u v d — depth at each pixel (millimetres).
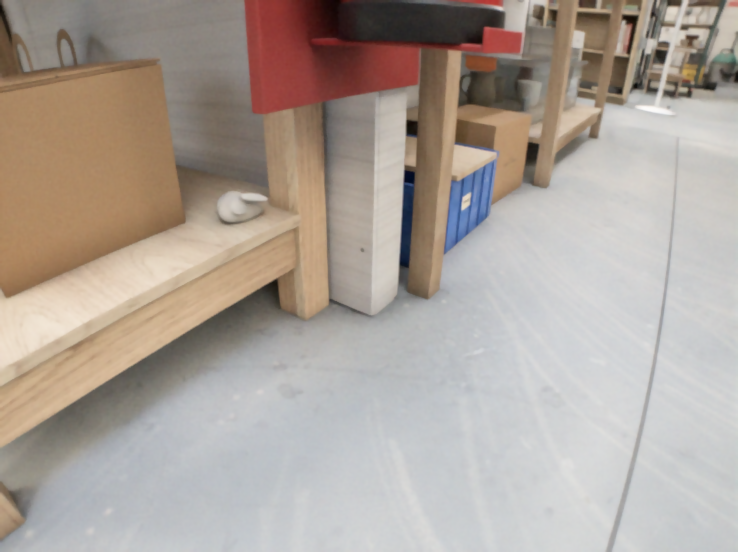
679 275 856
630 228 1058
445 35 314
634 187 1349
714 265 896
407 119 1477
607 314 739
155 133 529
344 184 646
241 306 772
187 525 430
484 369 631
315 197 646
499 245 962
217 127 761
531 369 628
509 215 1106
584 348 663
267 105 392
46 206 457
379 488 472
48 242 473
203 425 548
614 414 546
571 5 1003
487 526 427
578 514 429
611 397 572
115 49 853
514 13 2110
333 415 564
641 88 4720
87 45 918
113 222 531
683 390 573
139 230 564
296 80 408
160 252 540
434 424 548
